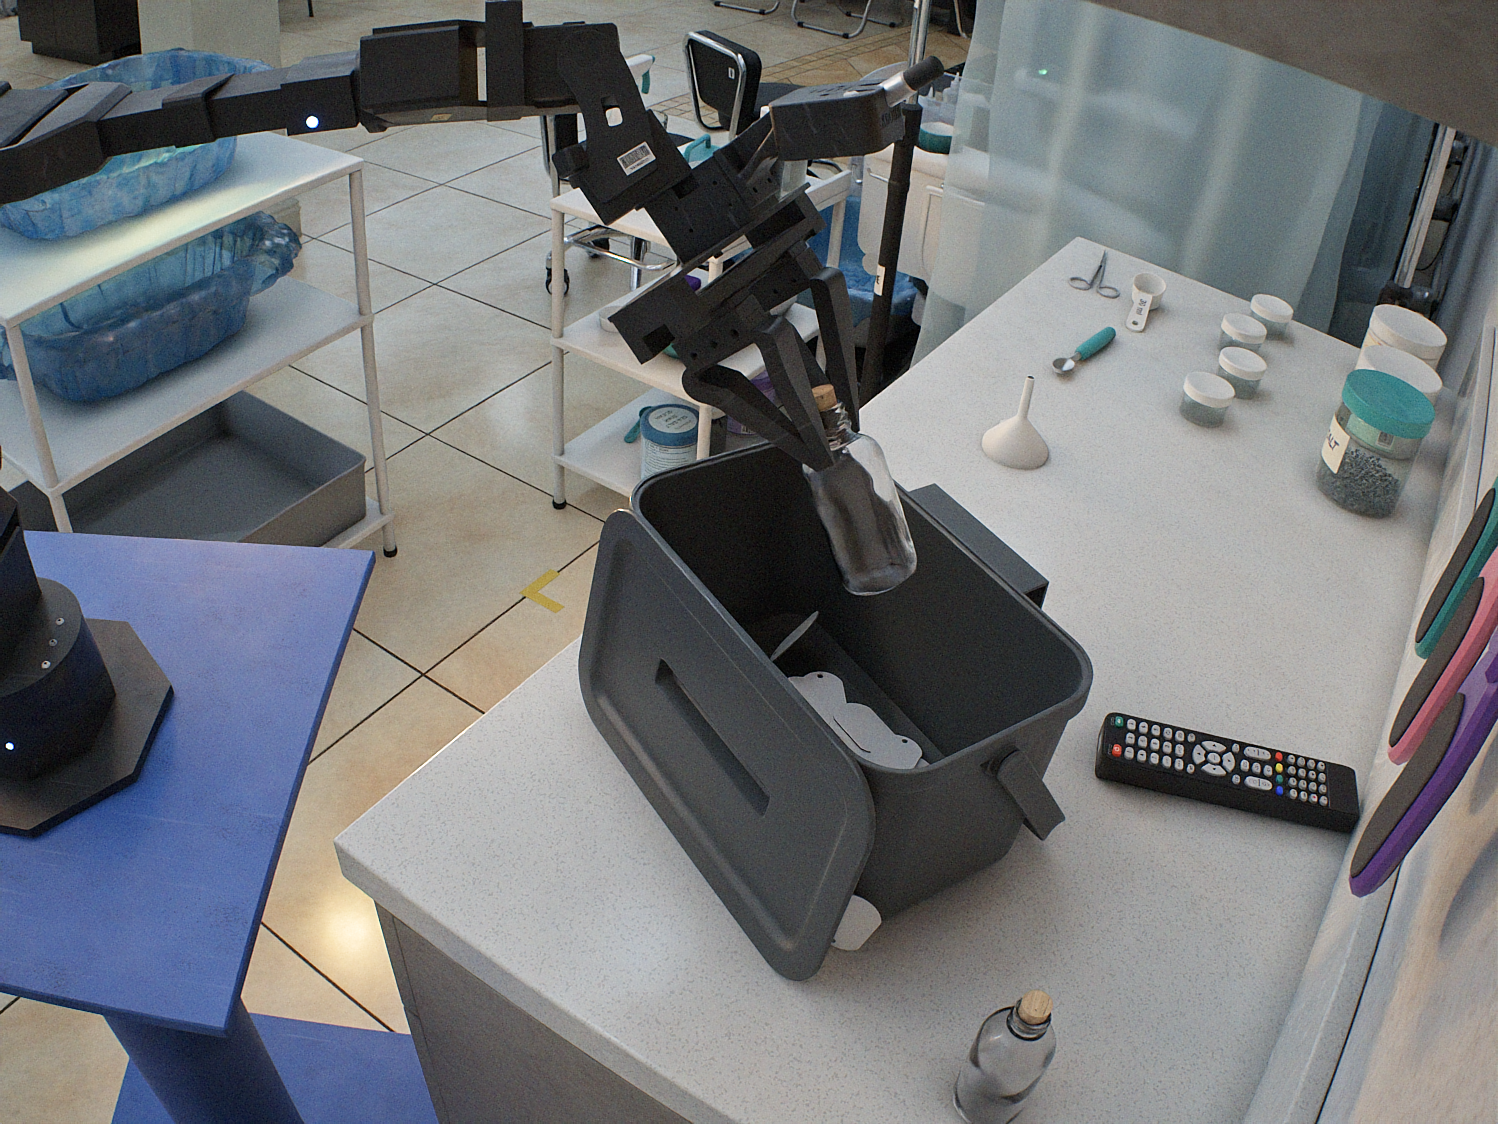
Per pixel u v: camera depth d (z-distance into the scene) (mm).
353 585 903
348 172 1800
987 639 709
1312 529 1024
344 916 1673
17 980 603
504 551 2347
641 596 720
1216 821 753
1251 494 1059
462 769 748
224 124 504
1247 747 776
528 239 3468
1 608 682
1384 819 446
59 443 1643
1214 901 702
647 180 529
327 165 1789
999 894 702
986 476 1042
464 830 711
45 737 705
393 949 737
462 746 763
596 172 514
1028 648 679
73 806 701
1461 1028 349
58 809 695
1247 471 1089
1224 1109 587
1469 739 386
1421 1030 398
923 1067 608
